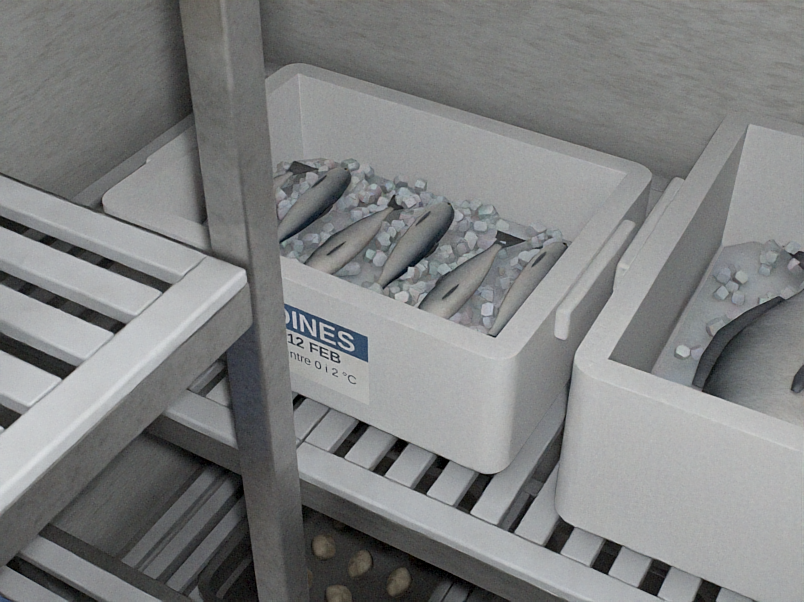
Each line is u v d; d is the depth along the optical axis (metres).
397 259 0.999
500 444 0.871
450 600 1.466
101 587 0.979
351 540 1.539
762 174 1.030
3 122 1.139
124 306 0.622
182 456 1.669
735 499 0.753
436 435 0.894
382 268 1.022
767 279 1.015
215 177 0.621
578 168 1.022
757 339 0.879
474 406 0.850
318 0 1.360
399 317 0.845
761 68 1.124
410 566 1.506
